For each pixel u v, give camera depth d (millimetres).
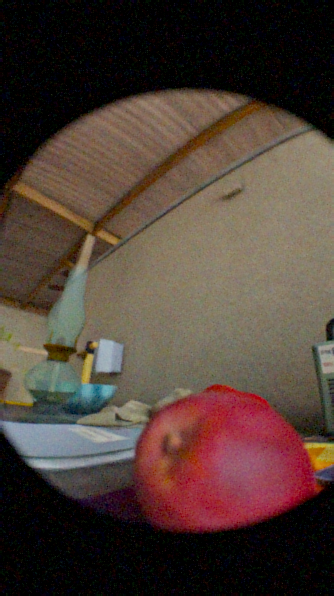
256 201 639
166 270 828
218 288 623
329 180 492
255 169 692
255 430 55
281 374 431
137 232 1109
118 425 255
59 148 1191
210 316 607
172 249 850
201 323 620
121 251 1183
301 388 396
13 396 3300
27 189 1425
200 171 1474
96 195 1638
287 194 569
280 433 57
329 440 209
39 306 4068
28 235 2026
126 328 877
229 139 1236
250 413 62
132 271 1012
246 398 74
